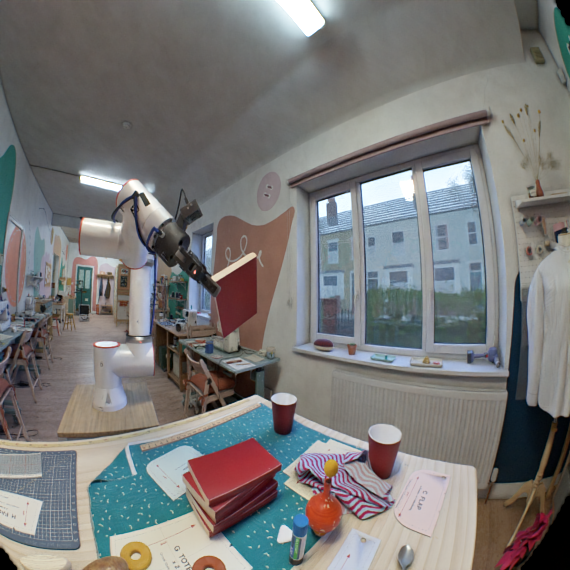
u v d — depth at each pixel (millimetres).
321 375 1904
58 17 783
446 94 1211
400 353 1624
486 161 1086
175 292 4459
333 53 1496
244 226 2954
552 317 502
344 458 490
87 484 297
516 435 678
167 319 4347
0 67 727
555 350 449
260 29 1363
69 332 4917
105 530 215
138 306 778
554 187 624
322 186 2318
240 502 327
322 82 1733
